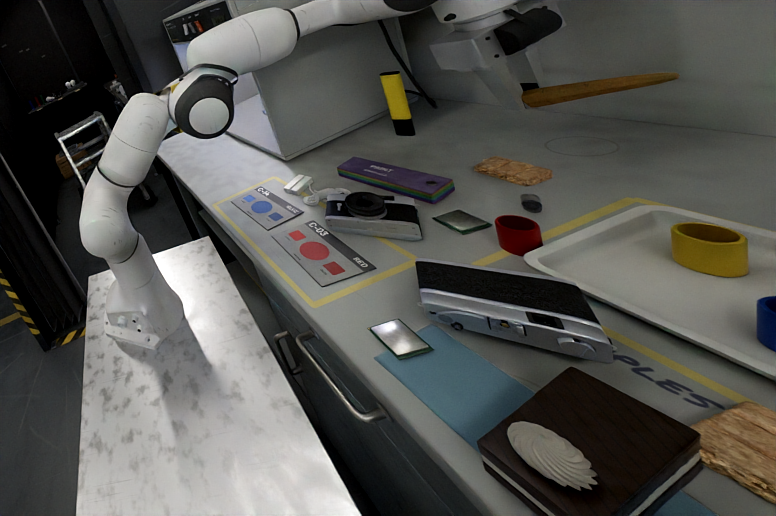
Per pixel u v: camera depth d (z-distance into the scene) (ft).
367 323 1.270
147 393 1.969
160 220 6.546
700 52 1.307
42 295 5.165
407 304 1.266
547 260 1.152
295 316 1.760
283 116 2.348
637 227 1.131
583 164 1.435
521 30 1.451
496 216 1.407
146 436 1.770
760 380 0.787
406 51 2.429
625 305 0.955
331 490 1.308
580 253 1.142
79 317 5.091
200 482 1.506
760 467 0.675
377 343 1.199
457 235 1.411
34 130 11.478
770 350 0.810
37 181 8.690
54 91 11.579
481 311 1.025
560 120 1.688
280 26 1.642
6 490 3.441
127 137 1.940
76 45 11.259
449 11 1.608
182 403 1.834
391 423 1.231
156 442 1.725
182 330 2.236
